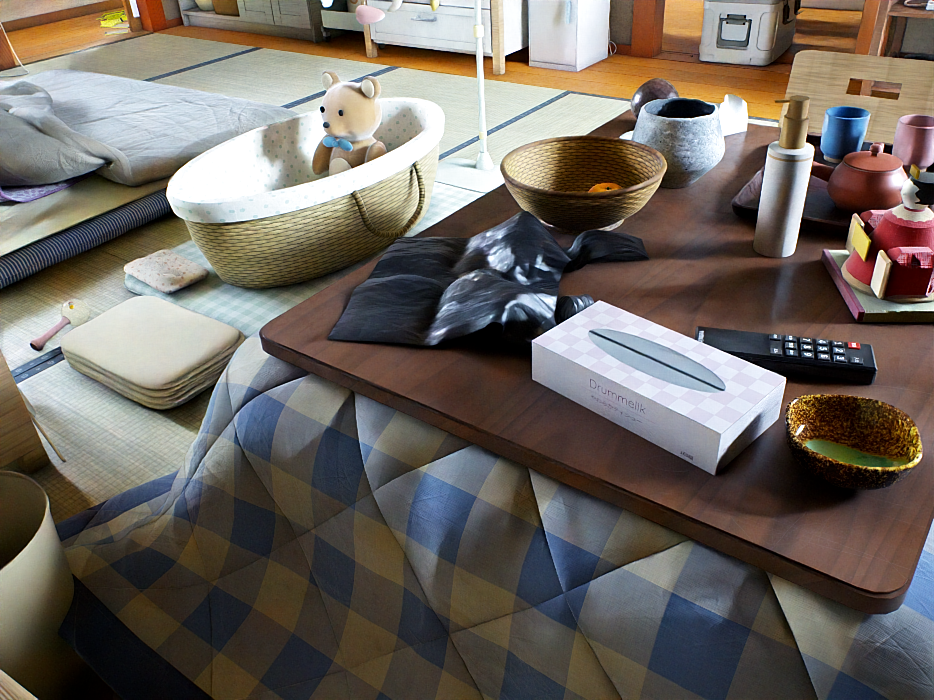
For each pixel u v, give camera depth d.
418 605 0.877
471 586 0.809
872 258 0.956
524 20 3.584
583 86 3.320
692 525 0.697
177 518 1.080
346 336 0.970
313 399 0.945
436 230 1.219
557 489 0.787
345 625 0.947
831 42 3.697
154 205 2.339
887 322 0.938
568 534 0.757
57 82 3.151
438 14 3.587
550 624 0.760
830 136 1.316
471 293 0.990
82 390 1.662
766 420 0.780
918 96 1.735
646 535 0.732
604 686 0.746
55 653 0.981
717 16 3.400
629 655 0.718
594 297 1.024
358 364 0.925
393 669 0.912
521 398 0.854
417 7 3.633
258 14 4.414
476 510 0.803
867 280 0.959
